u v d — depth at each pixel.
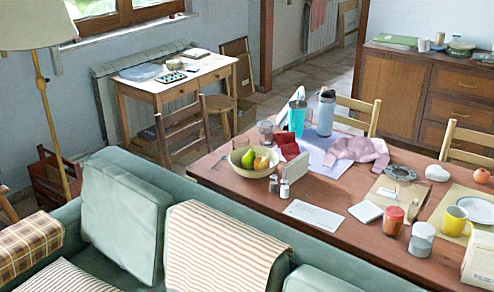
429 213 1.758
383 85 3.432
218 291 1.488
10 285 1.830
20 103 2.912
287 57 5.384
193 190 1.830
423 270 1.489
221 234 1.456
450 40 3.433
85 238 1.983
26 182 3.115
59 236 1.938
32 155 3.090
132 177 1.785
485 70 2.939
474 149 3.190
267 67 4.690
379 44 3.420
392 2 3.594
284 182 1.813
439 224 1.694
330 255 1.488
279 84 5.047
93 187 1.865
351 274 1.413
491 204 1.778
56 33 1.823
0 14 1.715
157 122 2.286
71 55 3.101
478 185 1.927
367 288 1.364
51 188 2.811
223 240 1.442
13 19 1.724
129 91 3.193
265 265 1.347
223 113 3.453
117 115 3.425
